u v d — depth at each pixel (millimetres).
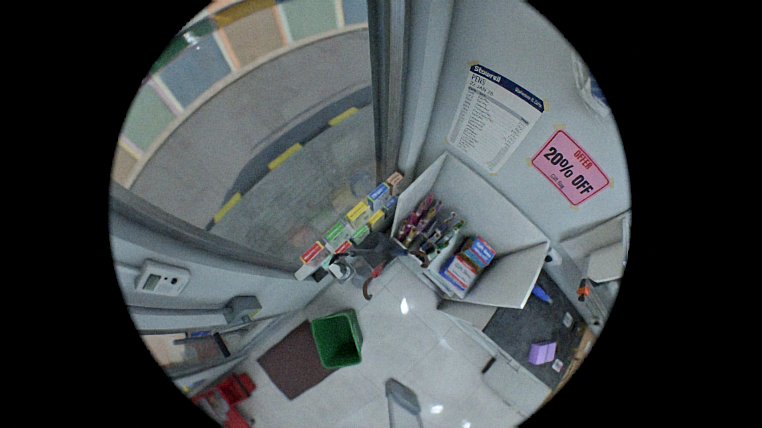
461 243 1188
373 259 1662
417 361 1245
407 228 1249
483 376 1015
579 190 357
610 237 269
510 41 262
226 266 423
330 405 1056
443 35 375
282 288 819
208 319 447
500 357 1011
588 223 366
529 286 527
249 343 1164
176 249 259
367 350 1327
